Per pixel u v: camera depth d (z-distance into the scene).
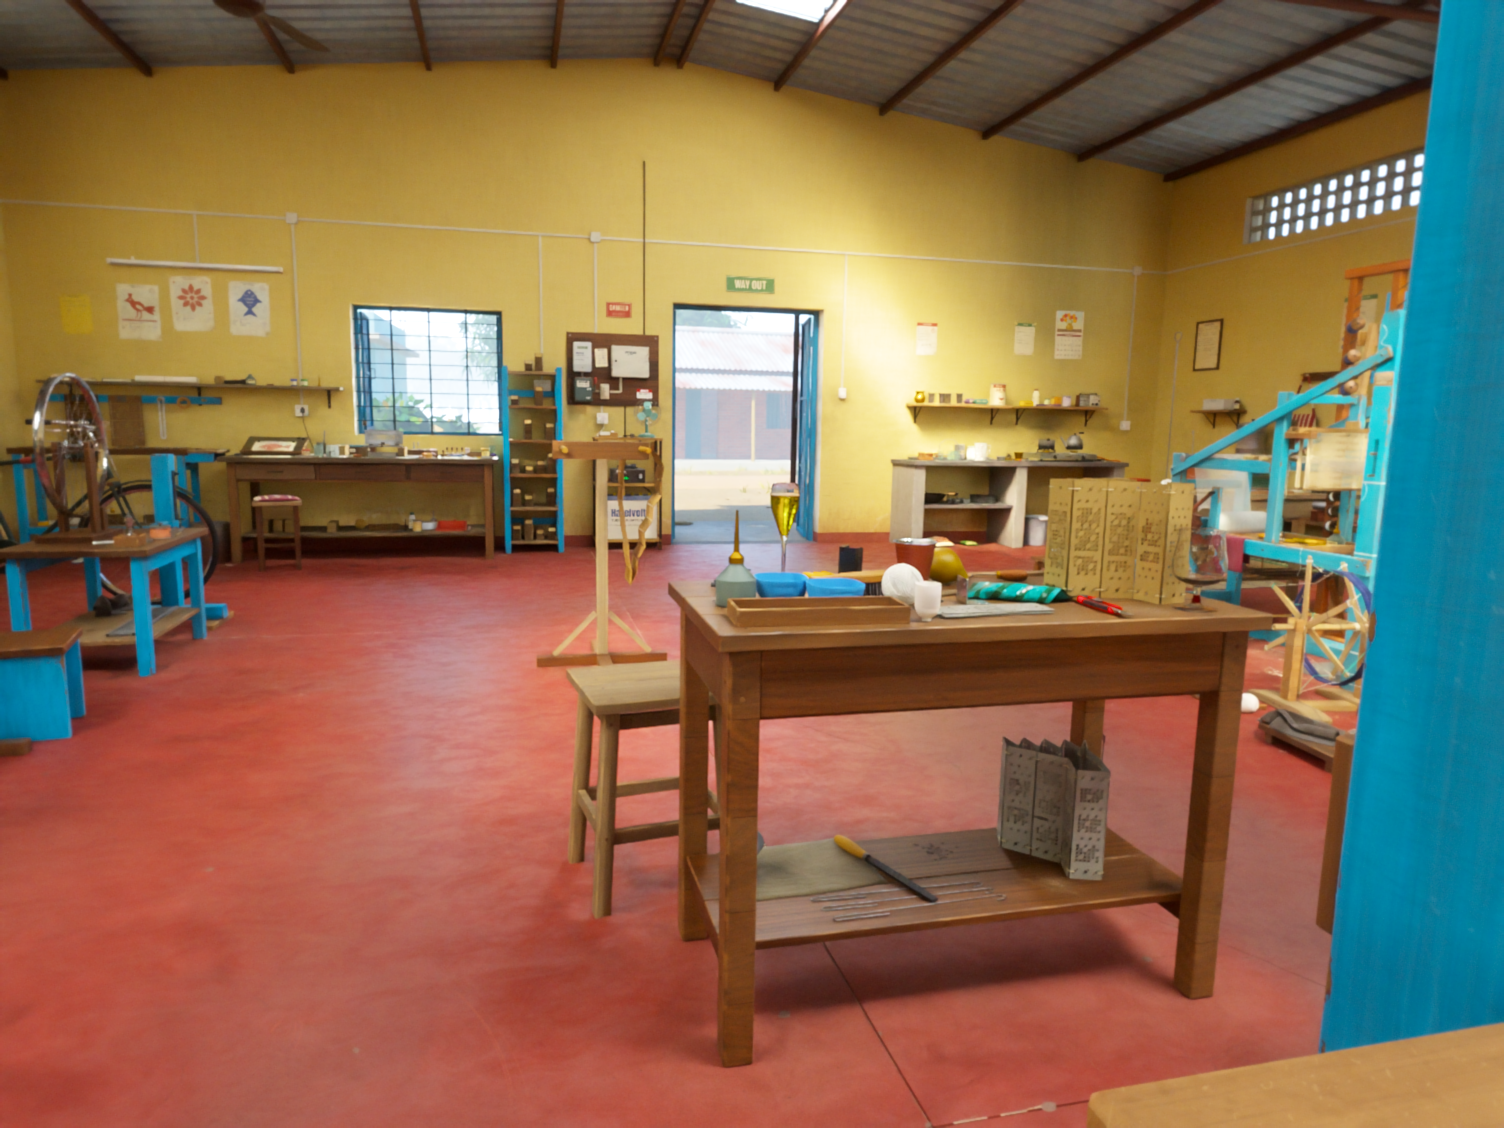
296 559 6.842
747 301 8.432
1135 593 1.876
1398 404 0.313
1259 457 4.537
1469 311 0.289
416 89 7.558
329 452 7.176
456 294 7.856
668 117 8.041
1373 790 0.325
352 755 3.132
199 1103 1.541
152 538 4.264
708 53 7.816
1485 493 0.285
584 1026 1.753
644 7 6.923
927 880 1.920
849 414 8.812
